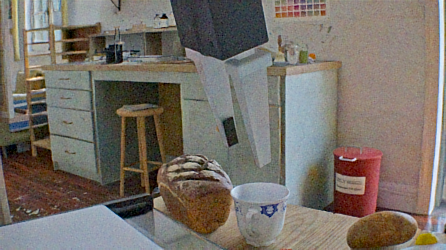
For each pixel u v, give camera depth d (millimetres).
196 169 706
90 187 3238
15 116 1575
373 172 2386
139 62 2935
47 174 3562
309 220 733
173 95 3573
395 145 2611
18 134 4113
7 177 3468
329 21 2729
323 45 2786
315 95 2486
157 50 3558
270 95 2242
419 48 2415
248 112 399
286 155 2282
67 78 3294
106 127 3268
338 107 2801
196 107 2552
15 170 3675
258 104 402
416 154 2537
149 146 3648
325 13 2730
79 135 3317
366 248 608
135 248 401
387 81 2574
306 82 2382
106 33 3694
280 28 2949
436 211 2569
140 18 3511
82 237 422
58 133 3506
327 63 2532
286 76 2203
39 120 4278
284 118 2243
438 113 2404
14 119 1570
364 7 2572
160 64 2703
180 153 3639
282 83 2214
